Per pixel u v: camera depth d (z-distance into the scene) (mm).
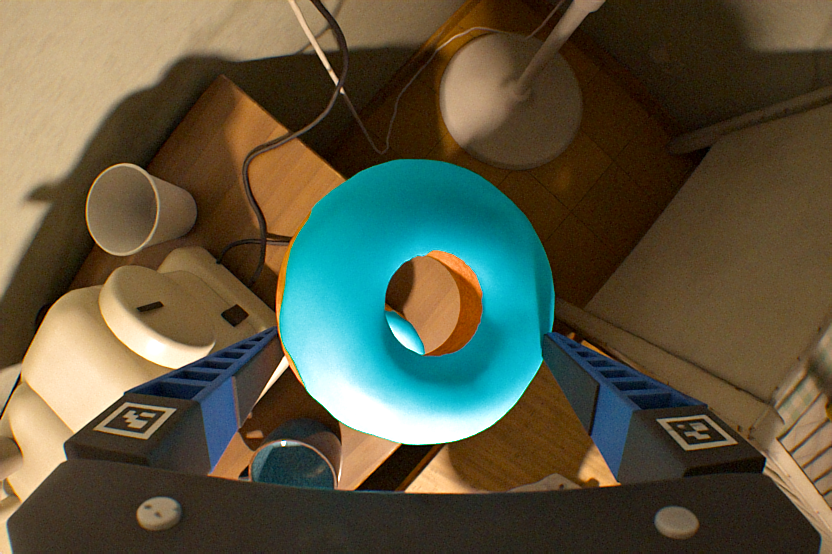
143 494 51
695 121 1063
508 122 1185
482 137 1201
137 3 324
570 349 132
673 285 715
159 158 501
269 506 53
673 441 73
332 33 688
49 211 414
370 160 1244
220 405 98
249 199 495
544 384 604
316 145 1077
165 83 445
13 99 278
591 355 128
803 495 403
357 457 523
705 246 701
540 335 155
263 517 50
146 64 395
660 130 1210
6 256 389
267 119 494
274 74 641
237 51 515
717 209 741
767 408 367
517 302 155
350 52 809
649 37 933
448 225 142
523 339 152
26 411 239
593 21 1047
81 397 244
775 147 674
